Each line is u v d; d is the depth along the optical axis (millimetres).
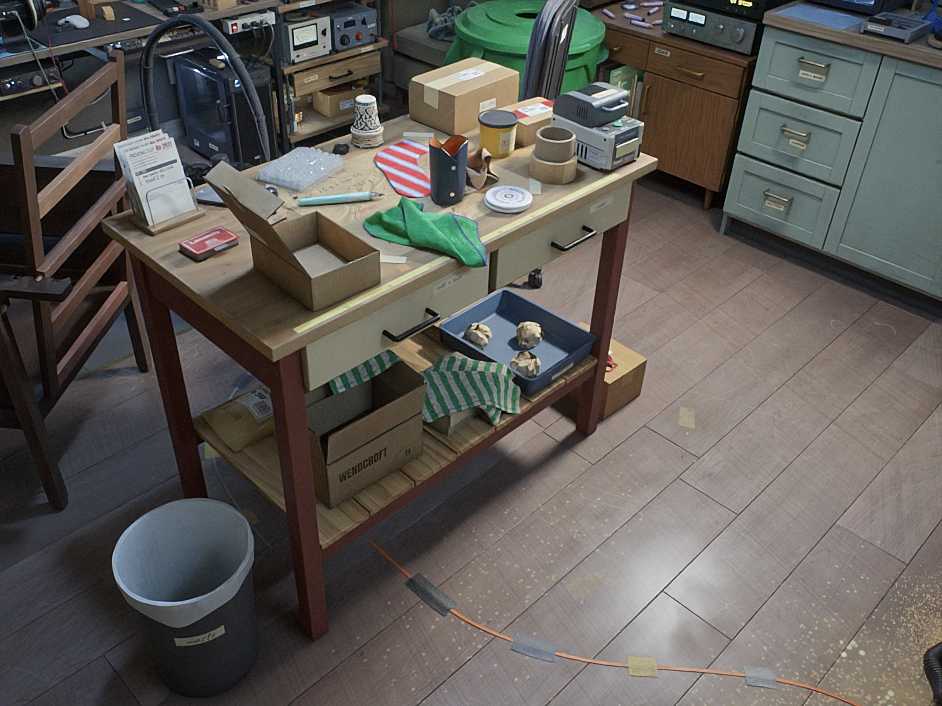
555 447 2502
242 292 1563
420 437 2013
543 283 3207
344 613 2035
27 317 2401
